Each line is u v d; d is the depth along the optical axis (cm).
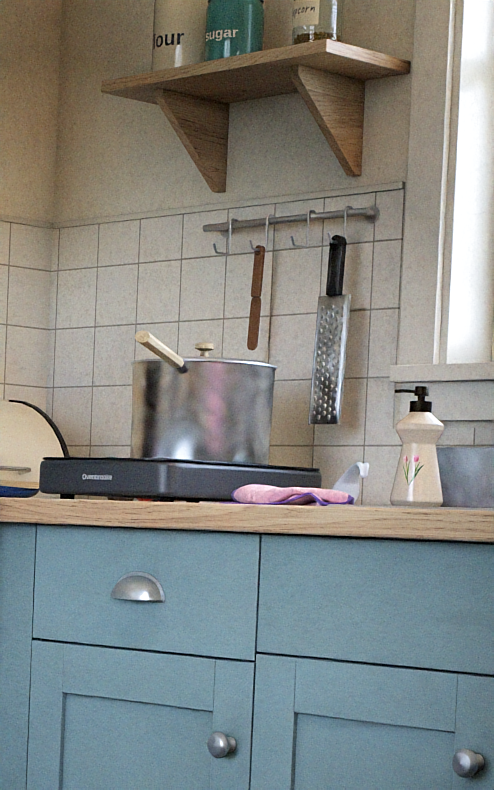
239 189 364.9
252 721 281.4
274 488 294.8
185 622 290.3
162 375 323.9
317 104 336.9
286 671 276.5
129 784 299.8
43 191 398.8
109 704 302.8
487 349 338.2
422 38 333.5
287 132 356.7
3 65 390.7
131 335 384.3
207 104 363.1
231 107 366.3
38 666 313.1
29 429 368.3
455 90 330.5
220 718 285.4
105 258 389.5
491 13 333.9
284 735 276.8
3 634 319.0
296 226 354.6
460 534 251.9
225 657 284.8
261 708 279.8
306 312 353.0
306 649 274.0
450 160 331.3
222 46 347.9
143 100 366.8
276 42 358.5
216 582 286.0
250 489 300.9
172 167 377.1
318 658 274.9
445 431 331.5
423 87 333.3
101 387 390.3
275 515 273.9
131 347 384.3
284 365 356.6
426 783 260.5
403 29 338.2
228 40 347.5
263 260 352.3
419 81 333.9
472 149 332.8
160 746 295.1
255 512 276.6
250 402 324.0
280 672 277.3
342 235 347.1
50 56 397.9
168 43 358.4
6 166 392.6
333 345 339.8
